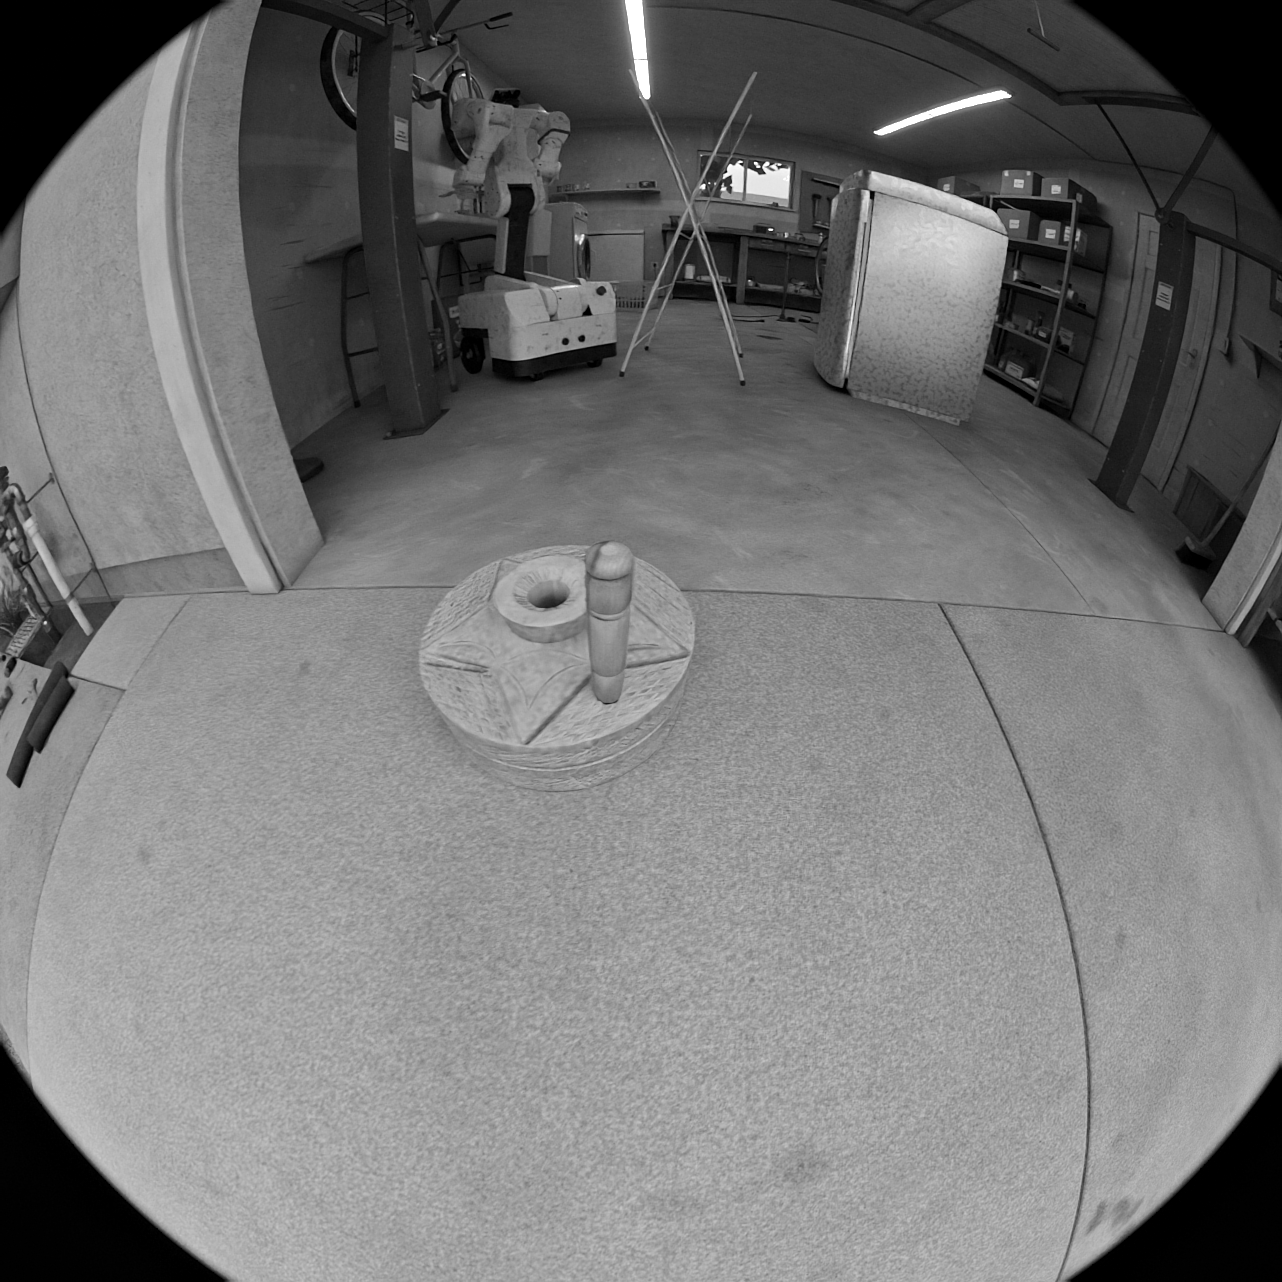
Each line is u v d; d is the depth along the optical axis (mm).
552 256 2688
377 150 643
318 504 989
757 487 1000
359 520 914
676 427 1257
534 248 2187
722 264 4598
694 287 4841
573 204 2396
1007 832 435
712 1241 157
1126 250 1207
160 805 403
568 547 638
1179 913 276
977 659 640
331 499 1002
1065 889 367
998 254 1010
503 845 447
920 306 1290
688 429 1248
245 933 324
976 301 1184
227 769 468
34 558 599
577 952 374
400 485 1026
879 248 1186
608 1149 236
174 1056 172
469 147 1743
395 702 572
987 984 313
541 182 1312
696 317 3246
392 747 523
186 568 715
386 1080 255
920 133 2169
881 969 348
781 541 847
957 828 448
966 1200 129
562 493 964
